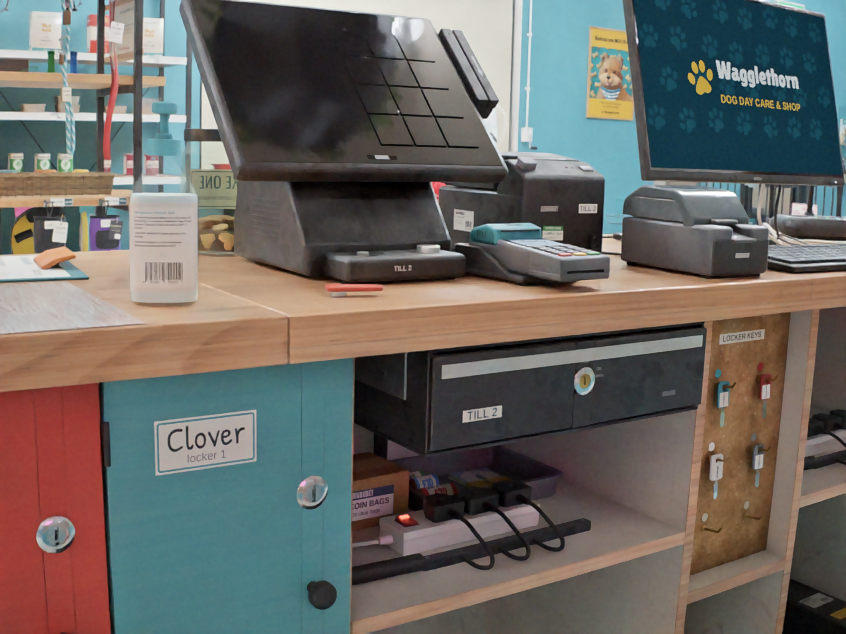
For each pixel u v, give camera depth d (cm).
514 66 669.3
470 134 127.5
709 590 142.1
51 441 85.6
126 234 537.3
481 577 120.7
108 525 89.9
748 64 168.0
